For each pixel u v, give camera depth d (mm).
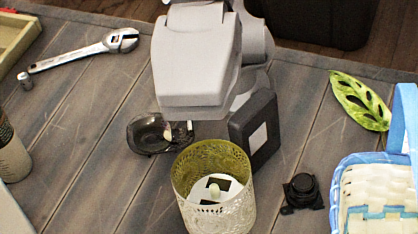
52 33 1140
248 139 810
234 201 797
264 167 880
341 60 998
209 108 588
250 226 813
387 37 2270
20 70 1084
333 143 892
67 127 979
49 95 1032
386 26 2309
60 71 1068
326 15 2119
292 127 921
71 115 995
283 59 1017
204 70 575
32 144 965
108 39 1084
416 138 597
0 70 1055
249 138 811
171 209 854
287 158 885
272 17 2242
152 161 913
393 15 2345
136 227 841
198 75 574
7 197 759
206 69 575
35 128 986
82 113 995
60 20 1163
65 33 1134
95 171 914
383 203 779
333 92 956
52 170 925
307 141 900
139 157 921
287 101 956
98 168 917
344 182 757
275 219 822
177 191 807
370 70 976
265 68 1008
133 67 1050
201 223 770
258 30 871
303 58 1012
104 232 842
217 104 576
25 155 909
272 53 900
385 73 968
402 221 787
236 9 883
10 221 771
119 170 910
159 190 877
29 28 1106
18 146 887
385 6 2385
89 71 1058
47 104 1019
